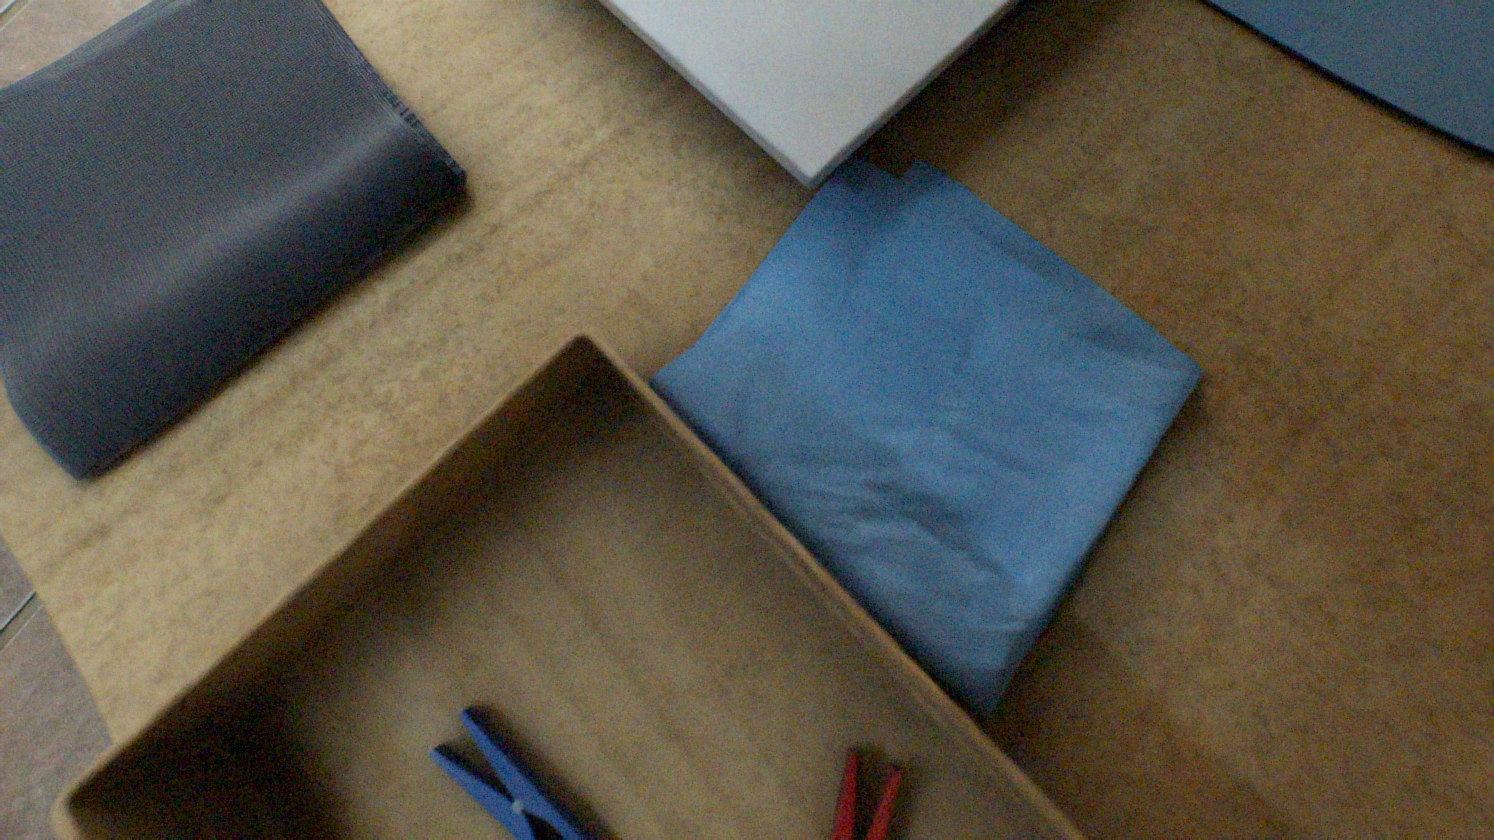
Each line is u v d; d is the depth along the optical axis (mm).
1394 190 360
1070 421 326
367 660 307
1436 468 320
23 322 353
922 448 324
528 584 314
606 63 399
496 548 319
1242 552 311
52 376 334
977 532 313
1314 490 318
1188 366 334
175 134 388
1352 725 292
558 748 294
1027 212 363
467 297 359
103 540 329
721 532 318
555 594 312
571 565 316
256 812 291
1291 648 300
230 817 282
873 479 320
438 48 406
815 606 307
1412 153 366
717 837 283
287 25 405
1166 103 379
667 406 279
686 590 311
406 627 310
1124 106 380
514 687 302
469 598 313
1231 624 303
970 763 288
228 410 346
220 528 329
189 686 254
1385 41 381
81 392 332
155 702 308
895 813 283
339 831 289
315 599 278
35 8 649
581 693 300
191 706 264
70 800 248
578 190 376
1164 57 388
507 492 326
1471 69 374
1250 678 297
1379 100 372
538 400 304
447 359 350
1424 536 311
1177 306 346
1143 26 394
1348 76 376
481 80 398
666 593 311
